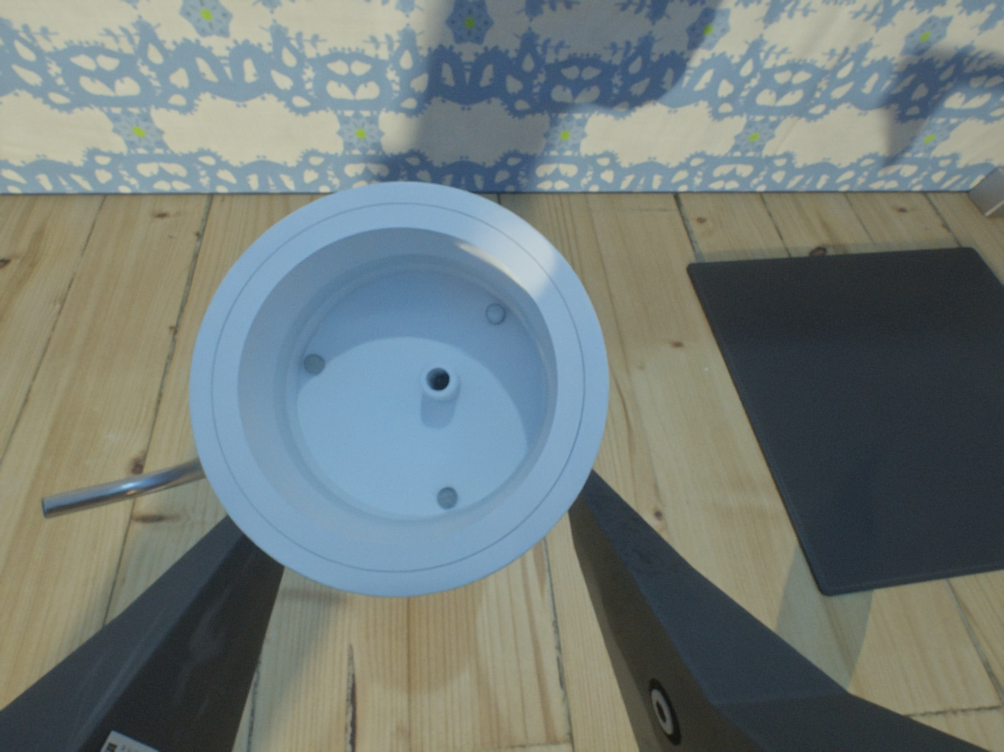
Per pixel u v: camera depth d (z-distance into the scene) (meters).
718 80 0.405
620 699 0.296
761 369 0.410
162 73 0.365
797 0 0.355
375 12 0.341
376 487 0.109
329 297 0.107
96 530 0.321
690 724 0.064
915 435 0.390
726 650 0.063
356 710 0.284
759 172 0.494
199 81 0.373
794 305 0.445
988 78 0.422
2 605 0.297
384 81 0.384
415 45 0.362
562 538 0.338
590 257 0.461
